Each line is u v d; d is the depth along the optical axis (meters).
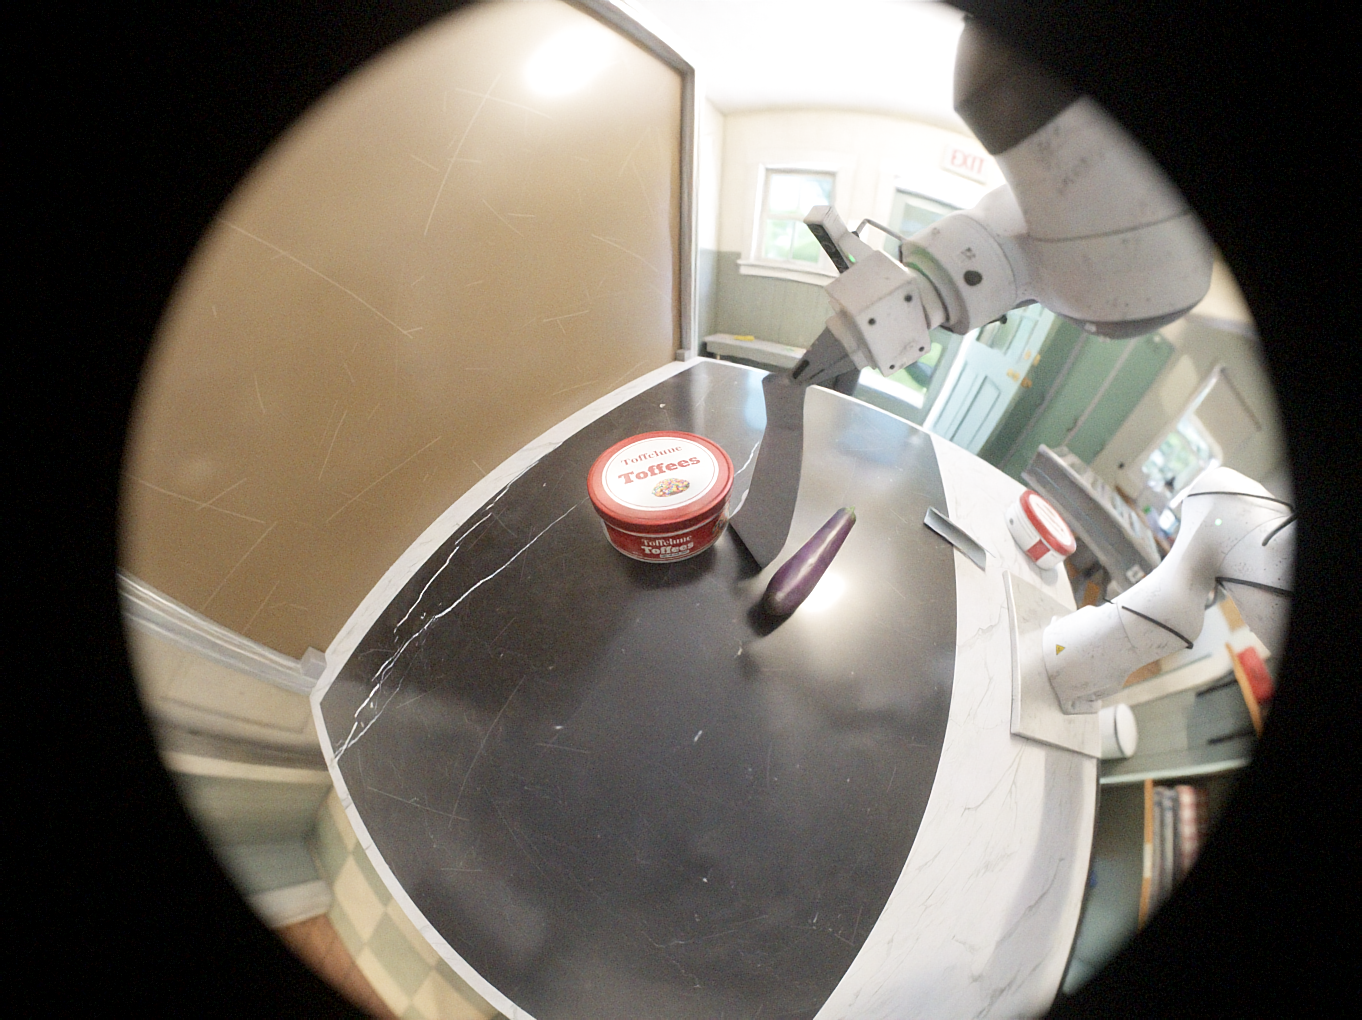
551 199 0.231
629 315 0.573
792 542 0.373
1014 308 0.096
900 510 0.424
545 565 0.338
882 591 0.327
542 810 0.163
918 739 0.208
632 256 0.460
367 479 0.237
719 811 0.180
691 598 0.319
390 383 0.216
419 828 0.107
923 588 0.328
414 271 0.154
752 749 0.219
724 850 0.154
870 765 0.198
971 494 0.476
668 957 0.073
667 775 0.201
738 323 2.022
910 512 0.422
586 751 0.209
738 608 0.313
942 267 0.089
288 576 0.131
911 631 0.290
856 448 0.535
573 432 0.541
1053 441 0.963
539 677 0.250
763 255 1.507
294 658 0.132
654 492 0.314
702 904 0.116
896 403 2.047
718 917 0.106
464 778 0.163
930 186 0.557
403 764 0.147
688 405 0.613
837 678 0.261
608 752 0.211
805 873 0.133
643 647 0.281
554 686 0.246
